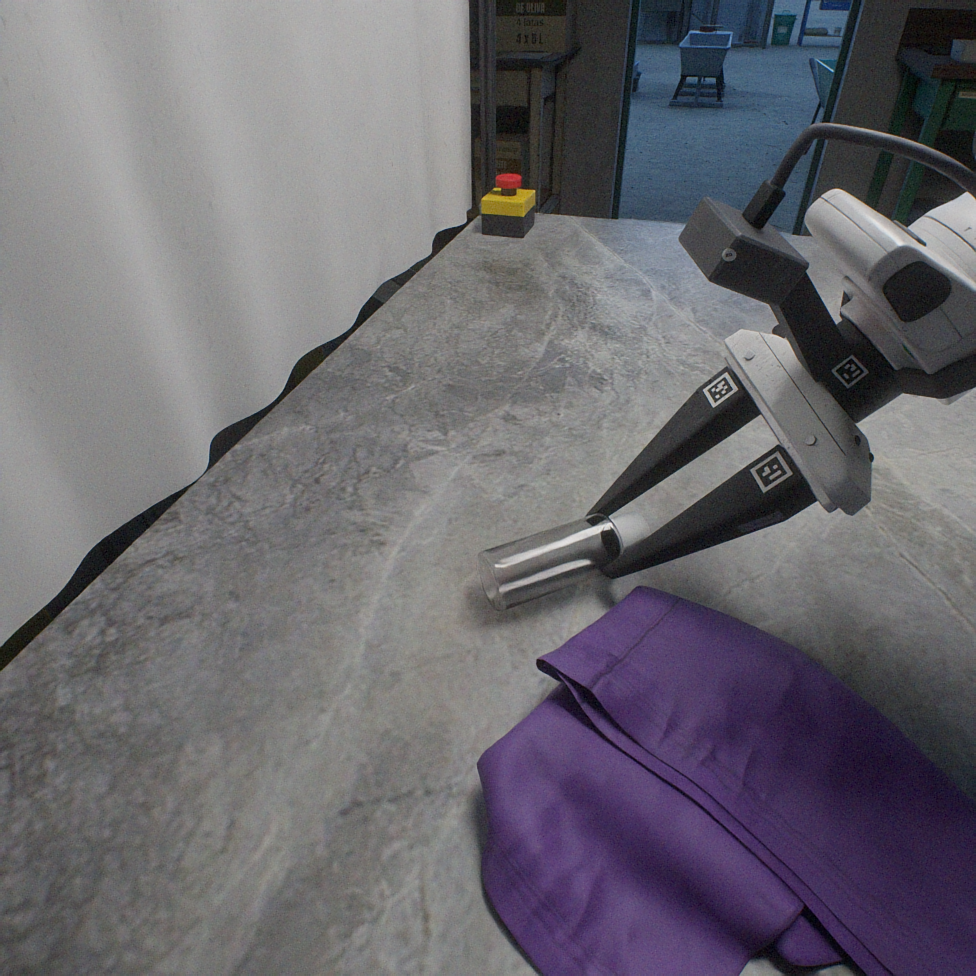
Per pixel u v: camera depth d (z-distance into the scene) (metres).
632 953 0.270
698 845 0.285
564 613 0.421
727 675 0.342
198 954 0.275
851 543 0.467
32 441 0.414
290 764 0.344
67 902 0.291
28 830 0.317
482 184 1.078
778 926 0.262
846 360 0.338
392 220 0.840
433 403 0.625
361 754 0.348
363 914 0.288
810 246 0.957
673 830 0.290
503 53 2.883
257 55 0.537
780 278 0.286
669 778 0.307
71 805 0.327
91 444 0.452
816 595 0.429
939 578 0.439
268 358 0.614
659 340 0.722
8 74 0.338
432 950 0.276
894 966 0.263
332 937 0.281
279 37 0.551
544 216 1.084
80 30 0.388
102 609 0.429
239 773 0.340
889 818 0.306
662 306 0.793
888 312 0.294
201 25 0.472
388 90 0.756
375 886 0.297
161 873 0.301
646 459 0.432
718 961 0.269
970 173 0.249
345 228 0.723
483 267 0.903
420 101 0.825
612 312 0.781
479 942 0.278
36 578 0.422
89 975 0.269
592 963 0.267
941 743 0.345
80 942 0.279
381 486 0.527
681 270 0.886
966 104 2.294
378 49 0.723
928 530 0.476
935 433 0.574
